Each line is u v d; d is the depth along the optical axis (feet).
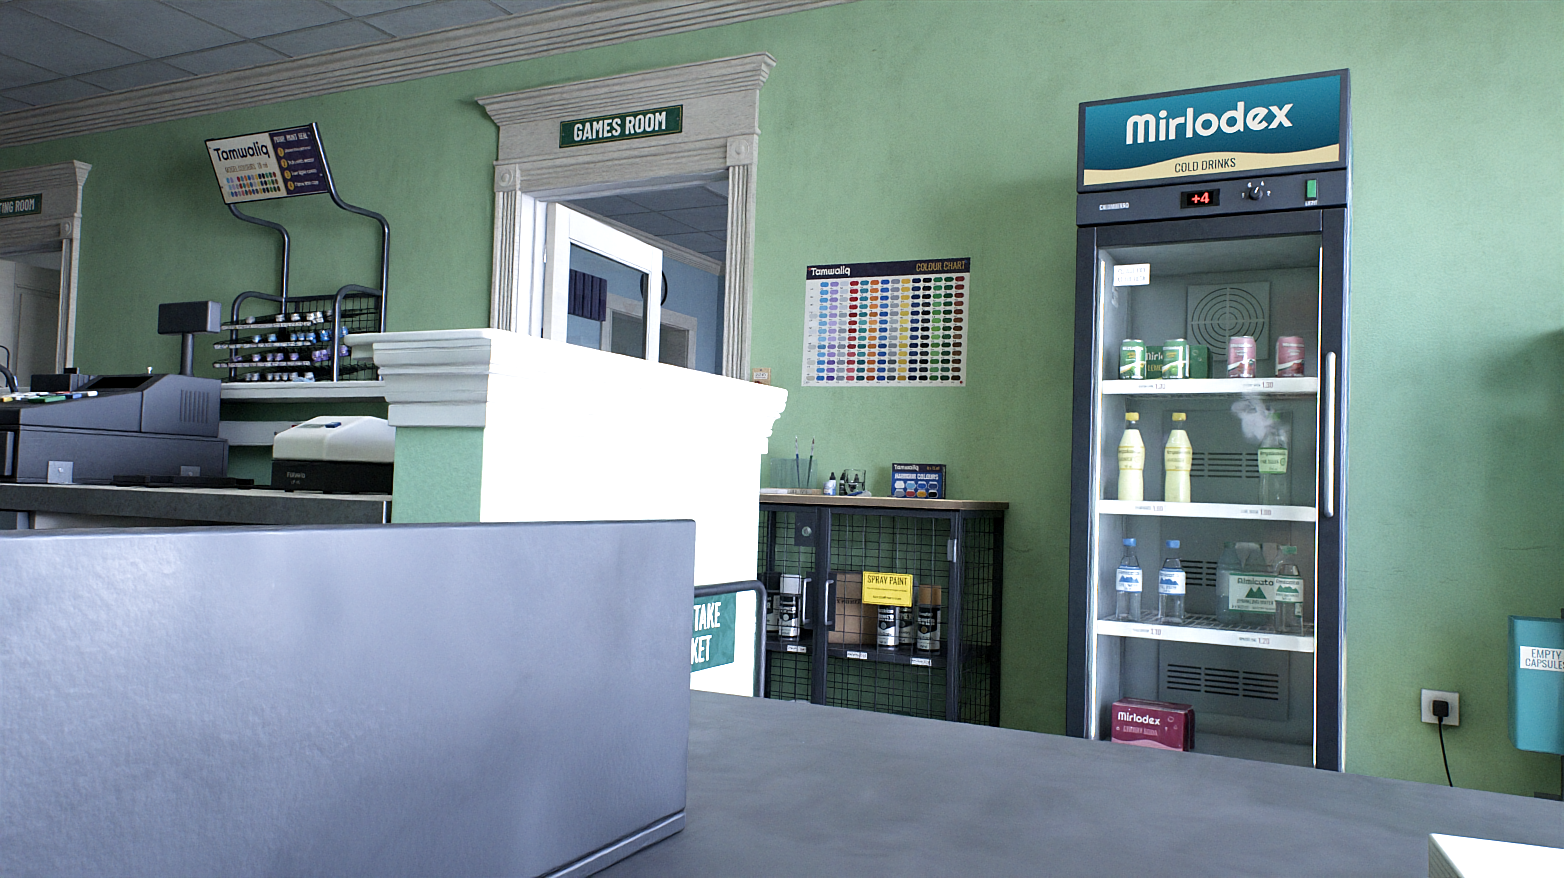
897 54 12.651
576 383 4.962
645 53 14.182
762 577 13.070
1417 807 0.878
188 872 0.421
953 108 12.323
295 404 7.836
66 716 0.380
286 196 15.362
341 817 0.486
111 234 18.754
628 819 0.688
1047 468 11.662
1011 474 11.827
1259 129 8.996
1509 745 9.785
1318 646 8.652
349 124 16.443
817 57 13.098
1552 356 9.790
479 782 0.565
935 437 12.220
